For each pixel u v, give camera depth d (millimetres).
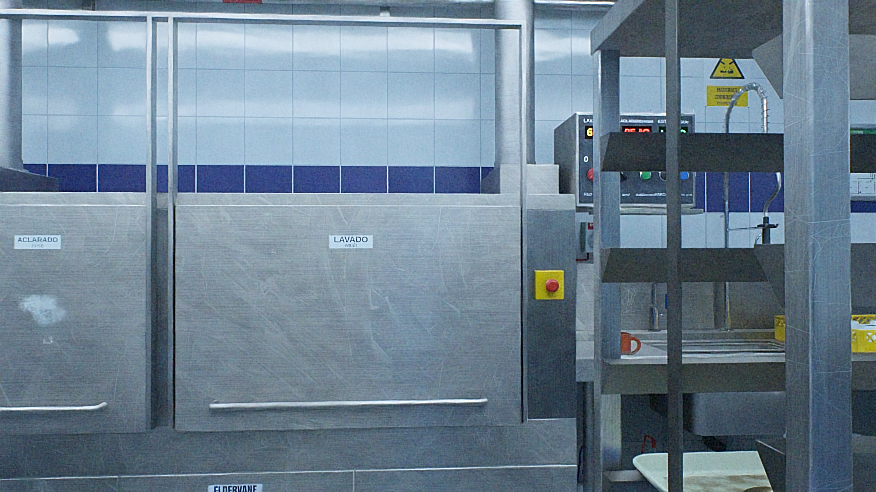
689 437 2743
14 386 1819
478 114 2694
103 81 2594
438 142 2682
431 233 1902
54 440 1858
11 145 2194
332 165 2652
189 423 1851
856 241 2800
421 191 2676
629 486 672
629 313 2694
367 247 1888
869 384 711
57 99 2582
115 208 1842
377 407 1838
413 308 1896
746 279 707
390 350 1891
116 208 1842
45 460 1856
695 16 607
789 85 363
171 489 1875
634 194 1978
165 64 2611
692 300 2713
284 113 2641
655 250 673
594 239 720
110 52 2597
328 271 1881
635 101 2740
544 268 1958
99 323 1836
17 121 2219
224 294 1860
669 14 540
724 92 2765
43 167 2576
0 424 1816
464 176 2688
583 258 2719
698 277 701
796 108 356
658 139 678
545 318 1957
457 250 1906
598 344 707
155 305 1872
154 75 1867
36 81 2577
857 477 372
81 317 1833
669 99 540
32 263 1826
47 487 1852
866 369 693
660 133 675
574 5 2629
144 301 1845
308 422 1873
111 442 1869
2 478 1850
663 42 681
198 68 2620
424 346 1897
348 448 1914
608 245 703
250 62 2634
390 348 1891
